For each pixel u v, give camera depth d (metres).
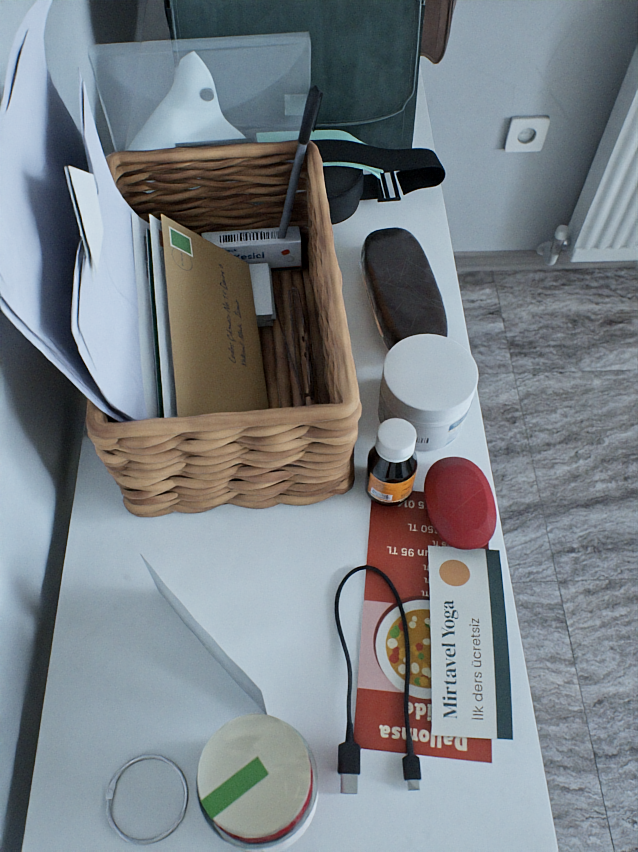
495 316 1.860
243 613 0.599
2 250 0.410
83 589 0.609
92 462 0.669
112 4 0.916
